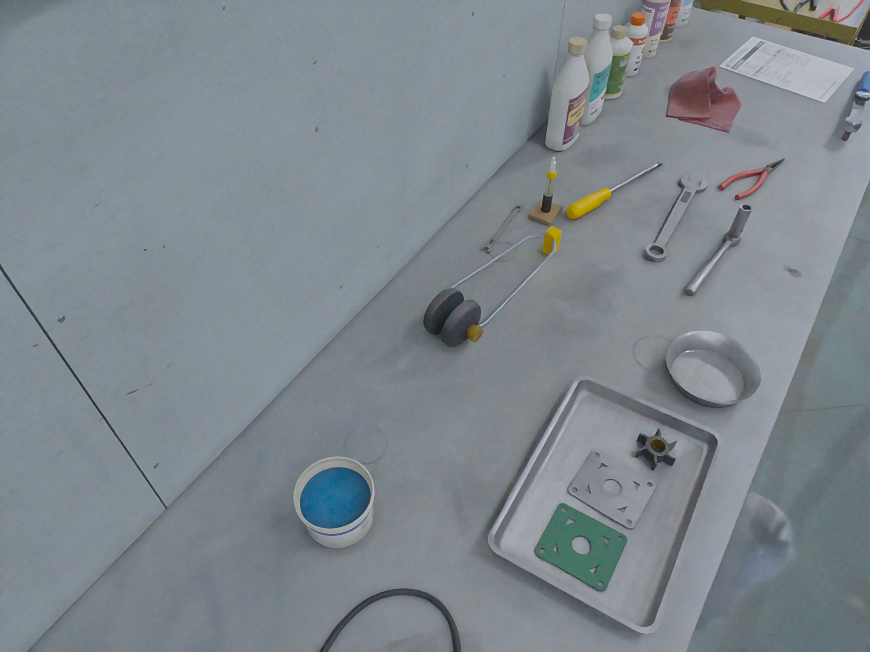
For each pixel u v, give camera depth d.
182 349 0.866
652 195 1.439
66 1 0.560
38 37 0.554
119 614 0.884
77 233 0.663
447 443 1.048
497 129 1.410
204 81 0.715
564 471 1.011
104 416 0.801
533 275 1.222
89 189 0.653
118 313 0.750
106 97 0.627
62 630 0.872
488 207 1.419
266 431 1.065
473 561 0.926
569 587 0.873
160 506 0.968
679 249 1.329
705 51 1.842
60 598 0.869
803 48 1.847
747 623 1.725
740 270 1.289
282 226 0.933
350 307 1.197
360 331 1.199
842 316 2.402
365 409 1.090
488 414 1.082
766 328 1.193
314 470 0.948
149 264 0.758
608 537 0.940
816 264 1.297
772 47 1.849
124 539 0.930
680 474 1.005
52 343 0.697
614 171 1.495
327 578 0.912
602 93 1.584
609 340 1.179
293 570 0.920
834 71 1.762
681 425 1.041
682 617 0.875
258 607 0.888
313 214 0.983
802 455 2.039
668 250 1.327
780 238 1.347
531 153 1.543
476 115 1.299
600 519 0.960
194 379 0.912
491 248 1.329
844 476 1.992
